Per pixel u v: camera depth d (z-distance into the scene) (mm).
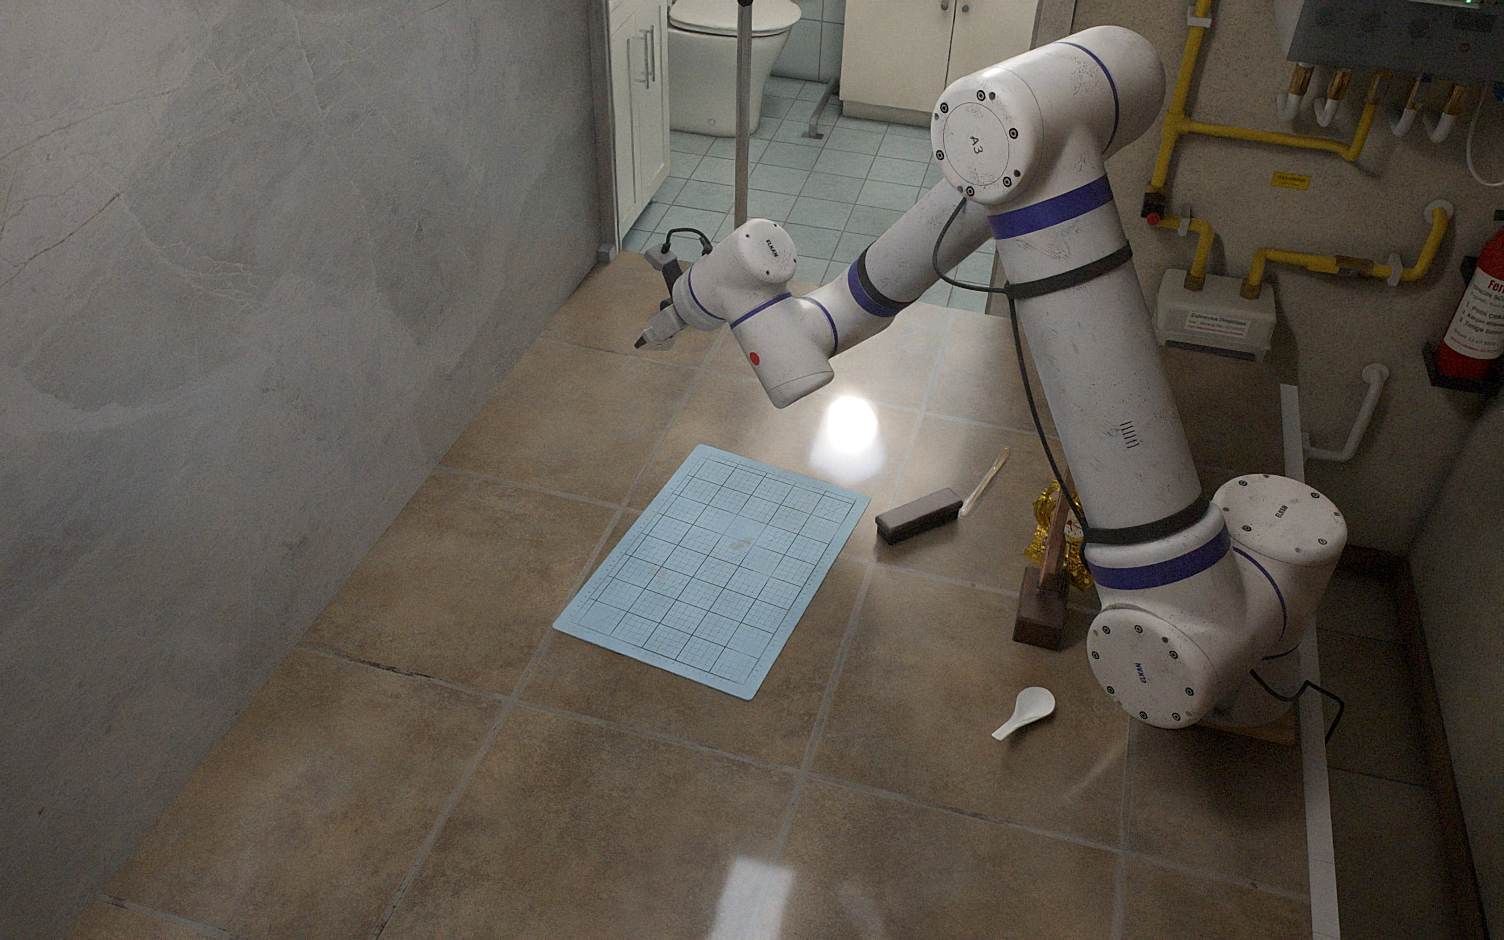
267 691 1585
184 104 1240
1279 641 1512
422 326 1807
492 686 1606
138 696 1357
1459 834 2319
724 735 1560
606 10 2160
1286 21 2035
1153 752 1567
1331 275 2515
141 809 1401
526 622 1694
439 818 1451
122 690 1329
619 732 1557
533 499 1889
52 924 1296
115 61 1142
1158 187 2425
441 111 1735
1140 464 1322
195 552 1402
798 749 1548
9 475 1120
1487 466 2531
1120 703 1445
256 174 1371
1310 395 2696
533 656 1648
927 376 2182
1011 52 4486
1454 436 2675
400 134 1643
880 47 4589
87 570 1241
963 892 1404
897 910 1383
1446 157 2318
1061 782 1526
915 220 1611
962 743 1566
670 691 1611
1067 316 1287
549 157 2119
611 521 1858
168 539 1352
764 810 1477
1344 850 2357
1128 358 1295
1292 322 2599
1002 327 2314
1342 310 2556
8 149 1048
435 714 1567
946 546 1846
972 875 1421
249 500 1482
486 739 1541
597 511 1874
